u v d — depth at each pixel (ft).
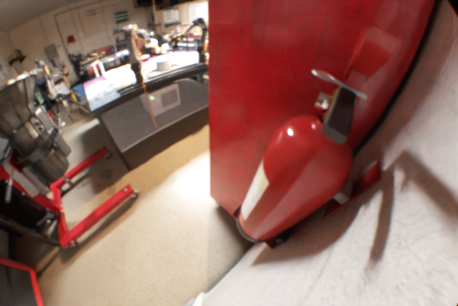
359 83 0.281
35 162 1.813
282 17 0.633
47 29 6.501
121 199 3.348
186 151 5.008
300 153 0.531
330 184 0.489
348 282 0.232
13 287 0.942
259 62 0.965
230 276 1.962
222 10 0.859
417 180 0.175
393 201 0.246
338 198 0.576
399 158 0.291
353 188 0.555
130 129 4.704
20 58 5.494
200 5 6.548
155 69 4.231
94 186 4.075
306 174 0.522
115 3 9.560
